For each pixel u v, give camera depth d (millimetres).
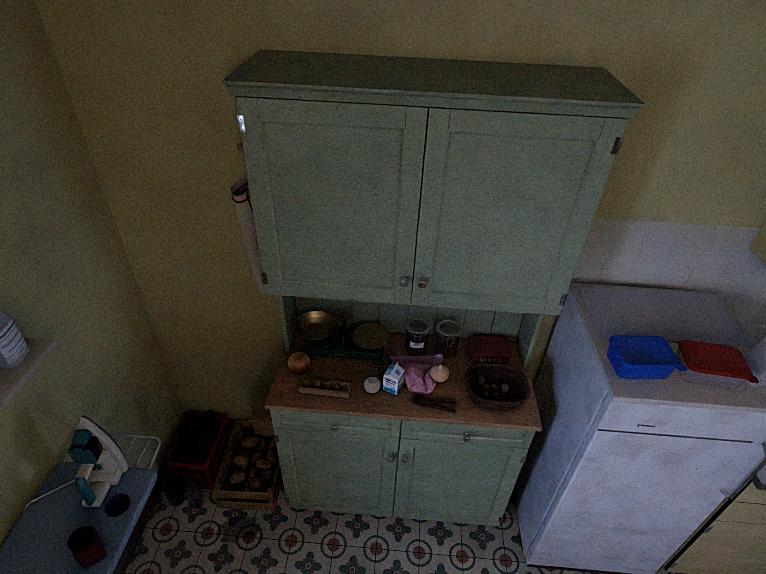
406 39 1396
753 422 1431
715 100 1437
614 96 1178
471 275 1539
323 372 1914
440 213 1407
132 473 1553
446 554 2225
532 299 1576
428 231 1441
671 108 1460
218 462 2545
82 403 1749
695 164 1561
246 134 1295
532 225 1411
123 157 1695
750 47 1345
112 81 1533
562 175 1309
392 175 1345
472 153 1289
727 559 1989
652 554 1985
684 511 1763
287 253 1538
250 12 1382
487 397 1816
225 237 1876
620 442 1538
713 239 1726
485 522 2225
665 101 1449
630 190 1633
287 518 2331
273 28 1404
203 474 2495
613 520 1840
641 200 1653
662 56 1375
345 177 1360
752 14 1296
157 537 2242
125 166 1717
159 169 1714
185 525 2289
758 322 1943
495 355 1944
